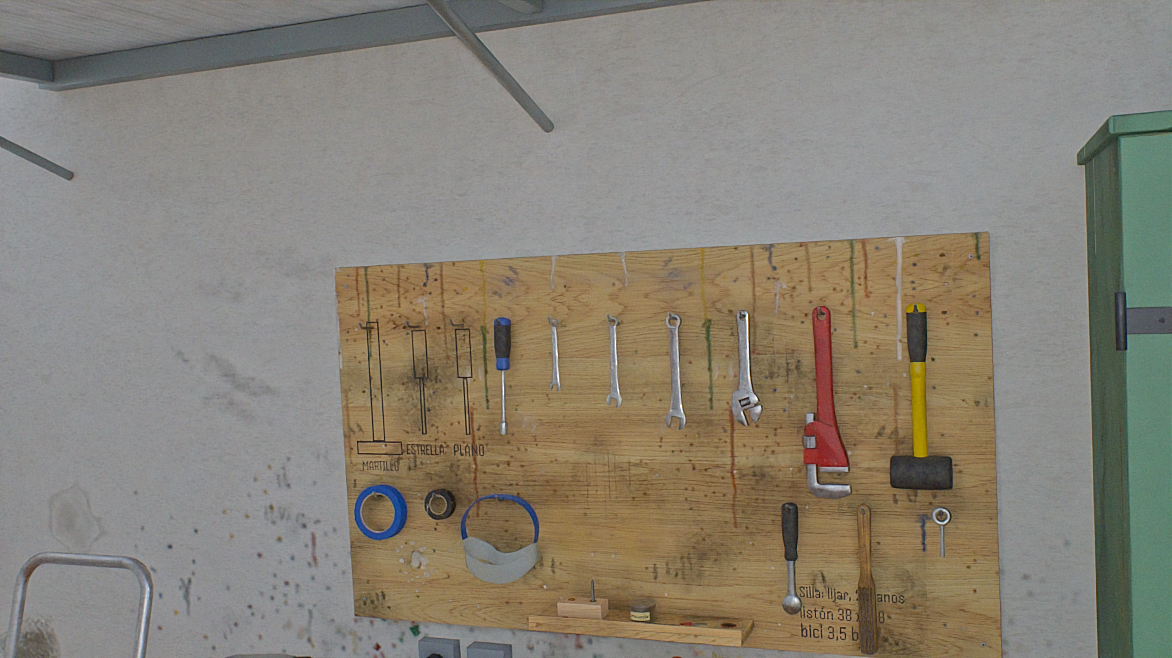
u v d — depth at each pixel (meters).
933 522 1.872
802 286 1.926
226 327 2.406
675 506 2.038
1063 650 1.829
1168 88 1.719
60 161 2.546
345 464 2.294
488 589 2.191
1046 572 1.831
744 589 2.000
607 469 2.082
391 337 2.234
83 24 2.154
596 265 2.063
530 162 2.119
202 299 2.424
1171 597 1.293
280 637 2.408
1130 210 1.282
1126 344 1.288
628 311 2.046
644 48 2.022
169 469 2.489
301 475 2.360
